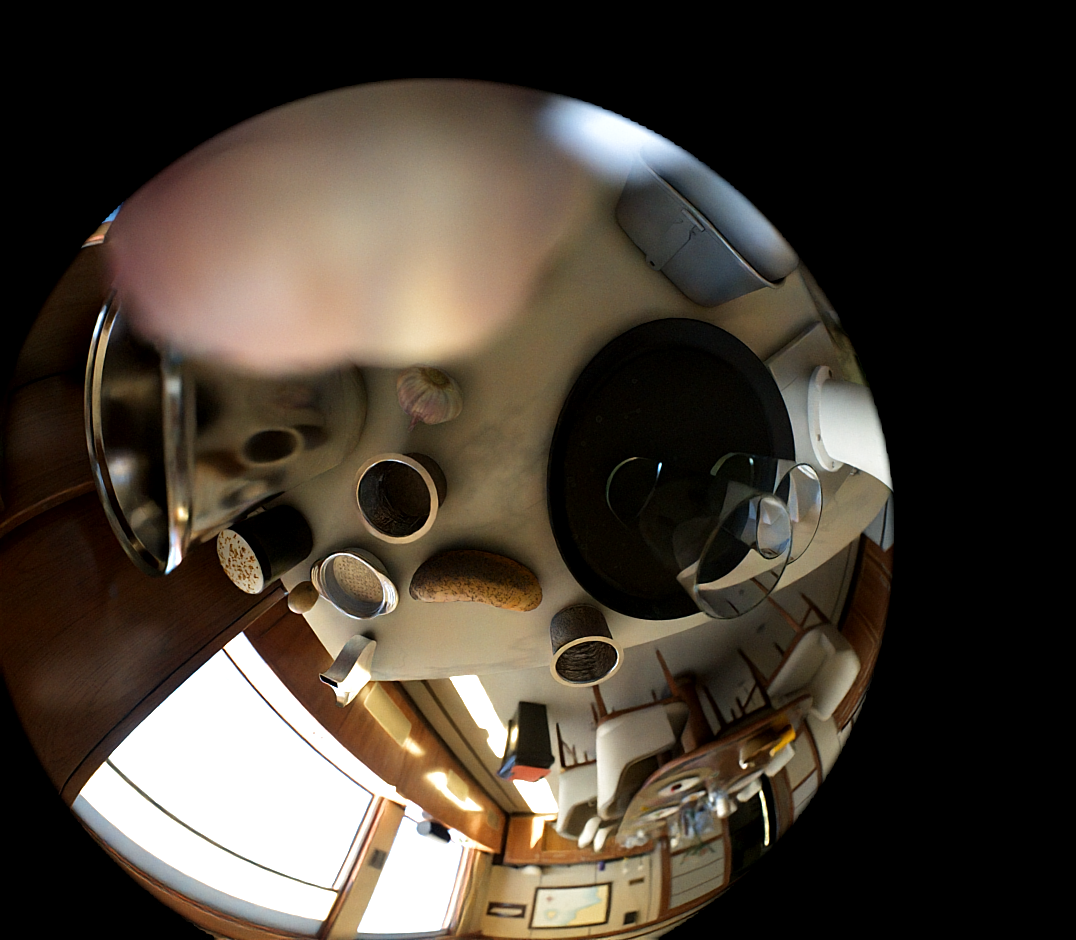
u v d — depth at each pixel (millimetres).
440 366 220
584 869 1621
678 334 141
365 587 341
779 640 933
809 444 110
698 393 160
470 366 214
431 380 188
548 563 267
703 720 936
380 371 234
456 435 242
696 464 184
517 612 299
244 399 99
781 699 610
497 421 228
